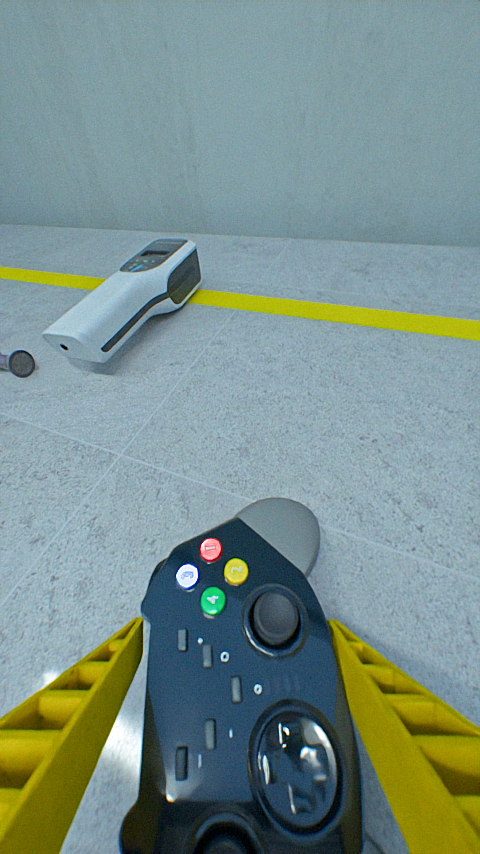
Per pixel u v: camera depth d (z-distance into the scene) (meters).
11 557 0.190
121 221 0.658
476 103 0.366
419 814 0.066
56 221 0.724
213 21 0.402
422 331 0.302
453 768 0.071
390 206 0.465
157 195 0.590
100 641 0.156
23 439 0.255
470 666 0.137
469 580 0.159
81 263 0.507
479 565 0.163
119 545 0.188
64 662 0.152
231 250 0.485
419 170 0.425
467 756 0.071
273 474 0.211
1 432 0.263
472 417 0.228
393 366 0.272
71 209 0.685
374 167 0.441
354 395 0.254
